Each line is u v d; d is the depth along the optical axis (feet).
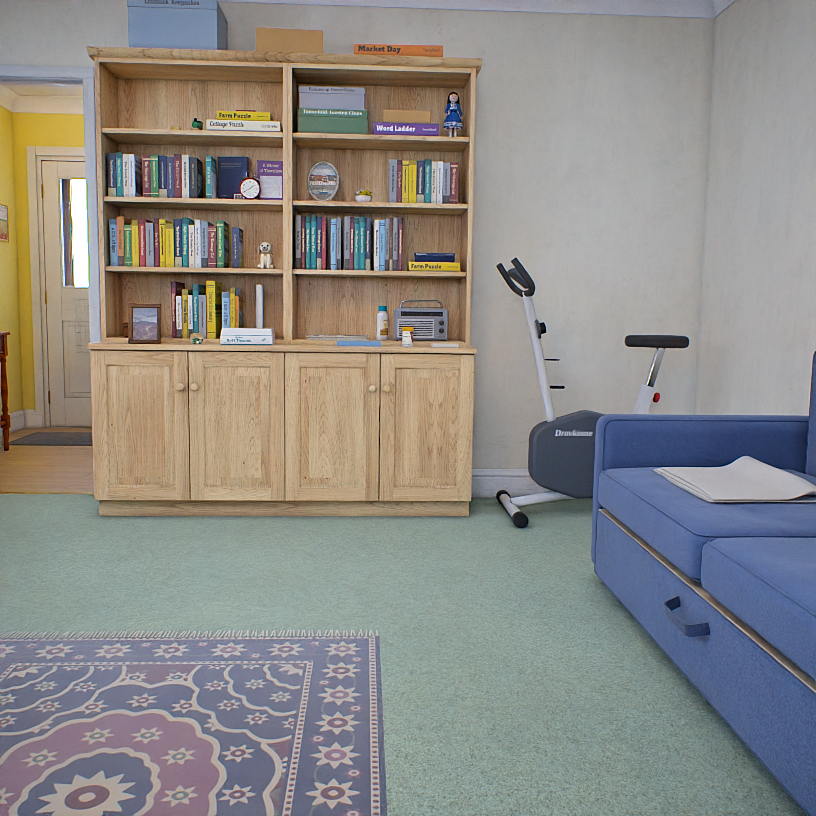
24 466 16.103
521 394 13.852
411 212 13.105
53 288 20.966
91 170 13.058
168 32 11.942
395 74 12.402
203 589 9.168
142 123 12.923
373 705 6.478
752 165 11.997
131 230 12.407
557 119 13.388
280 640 7.730
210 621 8.229
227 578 9.555
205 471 12.216
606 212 13.593
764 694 5.330
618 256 13.682
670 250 13.716
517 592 9.214
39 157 20.583
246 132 12.228
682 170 13.582
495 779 5.508
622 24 13.277
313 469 12.282
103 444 12.077
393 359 12.160
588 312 13.759
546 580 9.644
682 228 13.686
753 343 11.920
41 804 5.127
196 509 12.418
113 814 5.036
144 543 10.933
